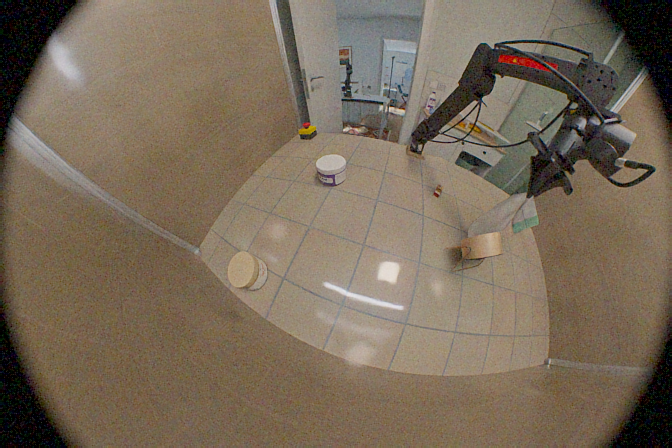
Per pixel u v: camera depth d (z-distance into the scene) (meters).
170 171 0.170
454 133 0.715
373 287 0.255
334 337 0.210
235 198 0.413
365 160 0.456
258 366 0.088
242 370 0.070
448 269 0.253
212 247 0.317
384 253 0.288
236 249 0.311
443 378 0.125
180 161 0.188
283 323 0.224
